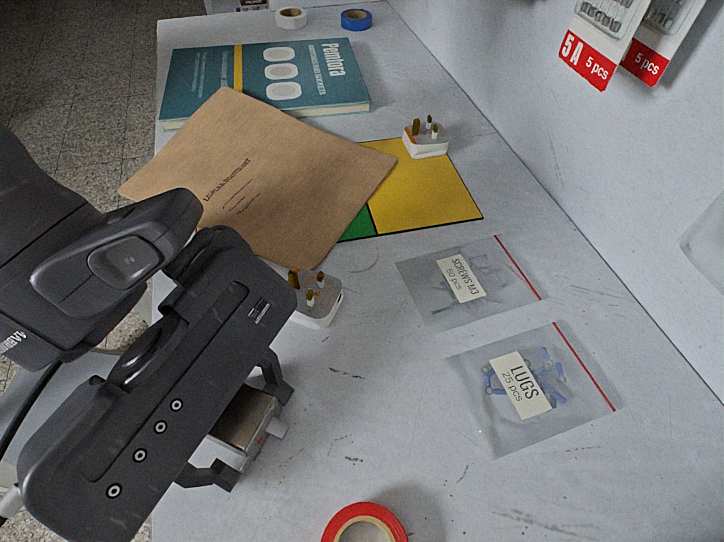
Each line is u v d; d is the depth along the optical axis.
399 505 0.288
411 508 0.287
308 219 0.445
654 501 0.292
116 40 2.672
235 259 0.282
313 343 0.363
